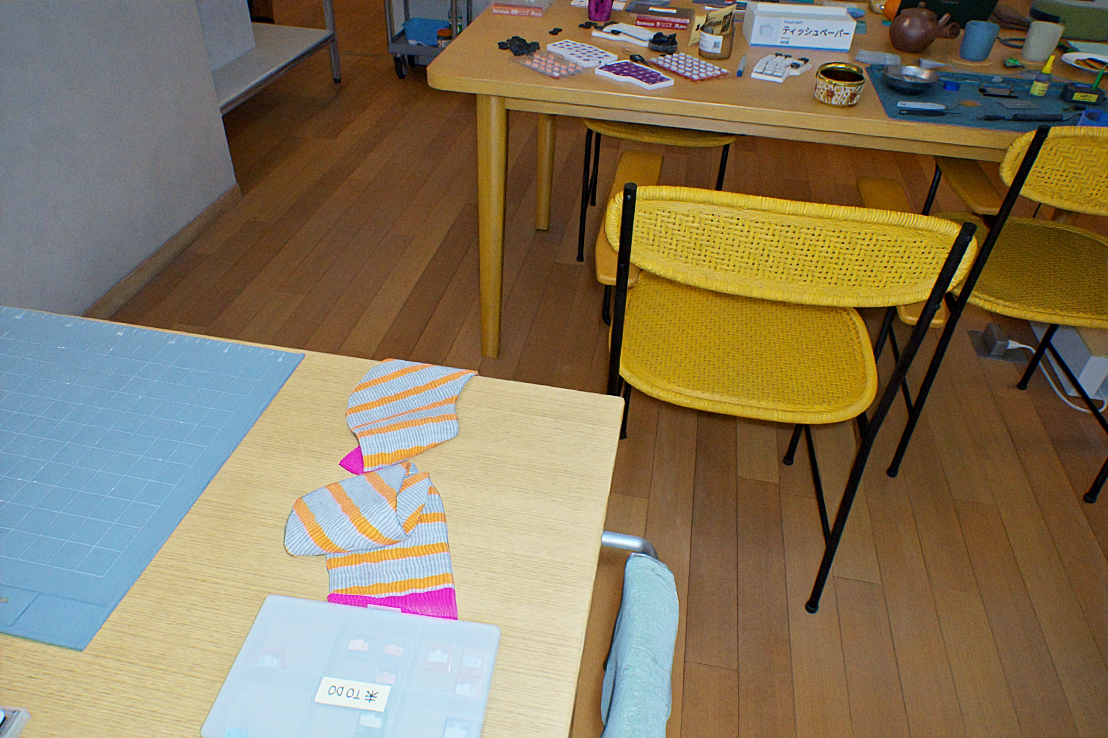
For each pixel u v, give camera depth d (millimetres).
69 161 1824
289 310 2084
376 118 3186
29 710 421
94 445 576
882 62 1618
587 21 1793
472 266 2303
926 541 1549
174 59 2143
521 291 2207
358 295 2155
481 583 497
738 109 1395
